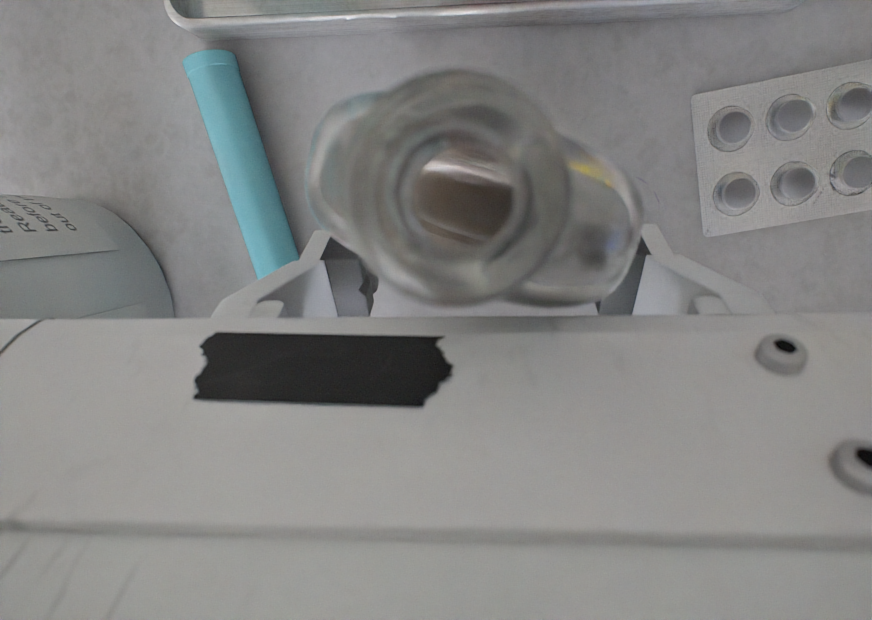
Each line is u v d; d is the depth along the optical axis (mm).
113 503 58
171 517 56
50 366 77
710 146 162
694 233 168
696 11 148
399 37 165
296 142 174
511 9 146
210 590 52
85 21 173
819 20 154
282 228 168
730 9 147
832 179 161
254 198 163
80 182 183
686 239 169
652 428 63
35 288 133
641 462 59
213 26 155
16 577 54
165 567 54
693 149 164
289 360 75
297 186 177
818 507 54
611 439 62
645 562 52
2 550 57
